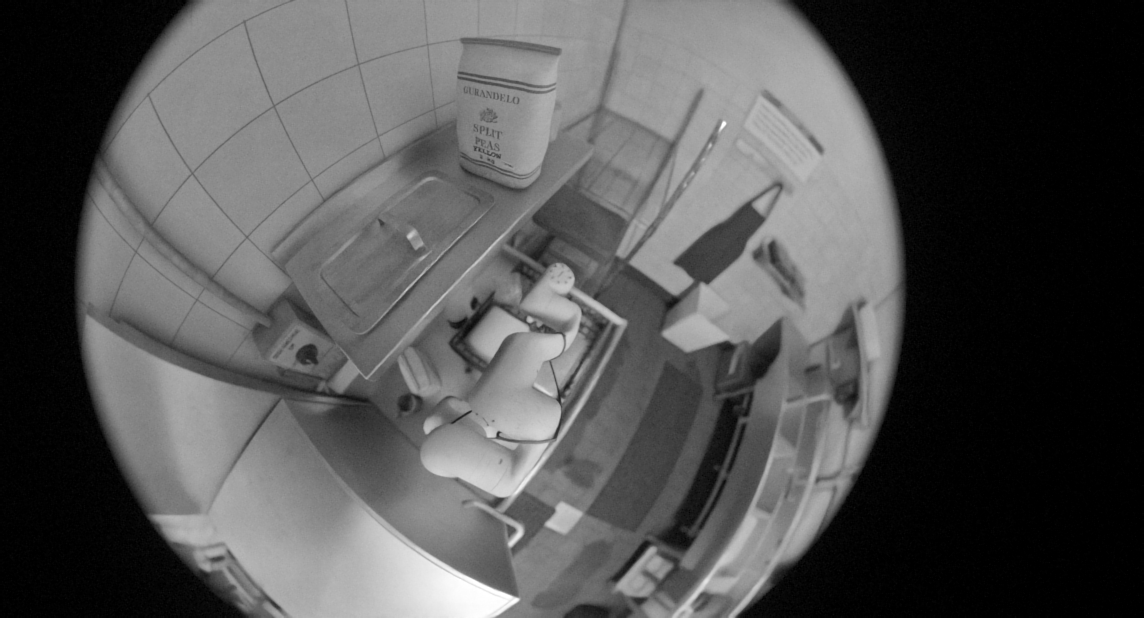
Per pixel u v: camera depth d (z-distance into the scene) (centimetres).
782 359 88.5
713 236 128.4
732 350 161.5
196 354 22.3
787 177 61.1
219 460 22.2
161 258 12.5
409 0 20.6
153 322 12.3
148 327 11.2
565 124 103.9
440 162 48.0
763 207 86.7
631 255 82.6
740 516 42.8
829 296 58.6
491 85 28.6
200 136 11.7
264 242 30.2
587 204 118.1
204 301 22.4
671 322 179.2
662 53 72.1
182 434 13.3
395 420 84.2
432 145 49.3
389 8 19.9
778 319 112.2
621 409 161.4
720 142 86.6
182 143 9.6
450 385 92.4
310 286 33.0
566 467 141.5
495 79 27.8
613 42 81.6
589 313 108.7
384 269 34.6
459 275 34.5
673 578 55.1
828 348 60.3
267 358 32.7
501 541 43.5
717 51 47.8
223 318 27.2
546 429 29.8
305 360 39.0
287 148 25.3
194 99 7.6
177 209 13.1
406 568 23.1
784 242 83.8
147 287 10.6
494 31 37.8
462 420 50.4
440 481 63.8
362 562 22.2
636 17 62.6
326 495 29.3
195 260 18.9
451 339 91.8
